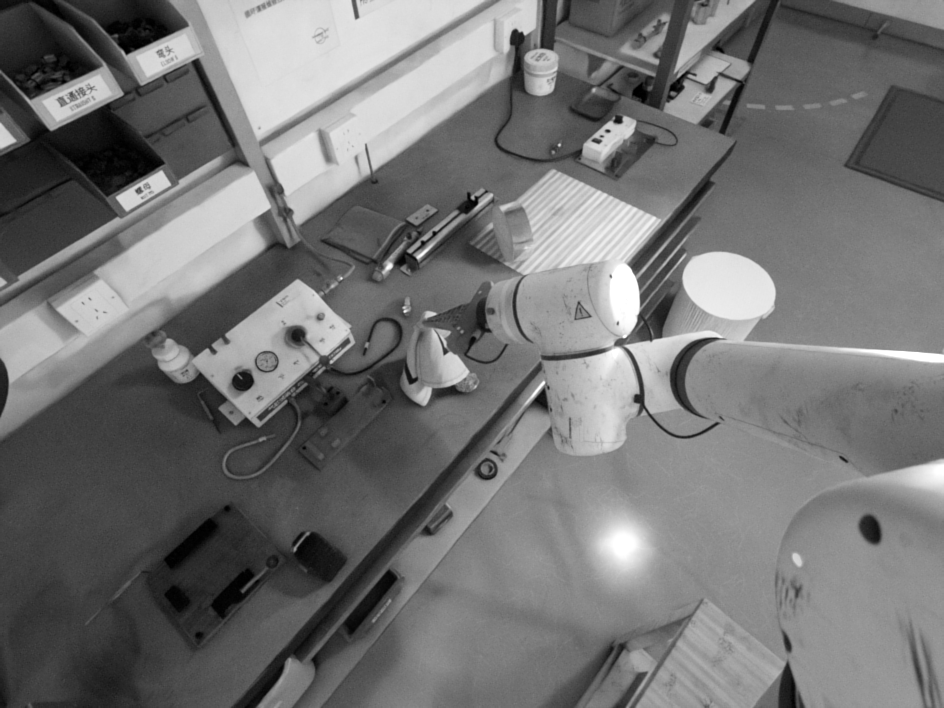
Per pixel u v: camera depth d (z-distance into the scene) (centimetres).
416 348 93.2
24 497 95.3
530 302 68.2
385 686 146.8
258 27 97.1
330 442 96.6
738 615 153.8
